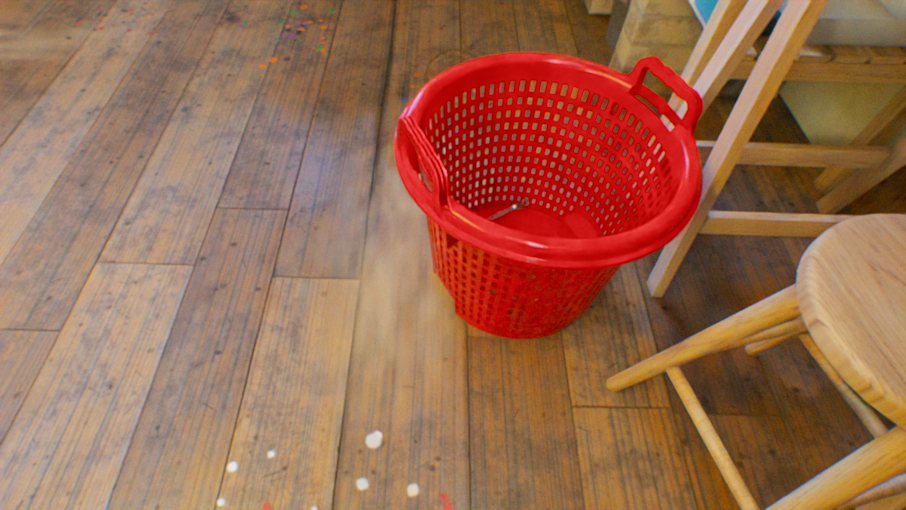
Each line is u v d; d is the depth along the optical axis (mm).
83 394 870
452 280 882
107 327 947
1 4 1610
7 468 796
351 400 879
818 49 933
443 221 676
